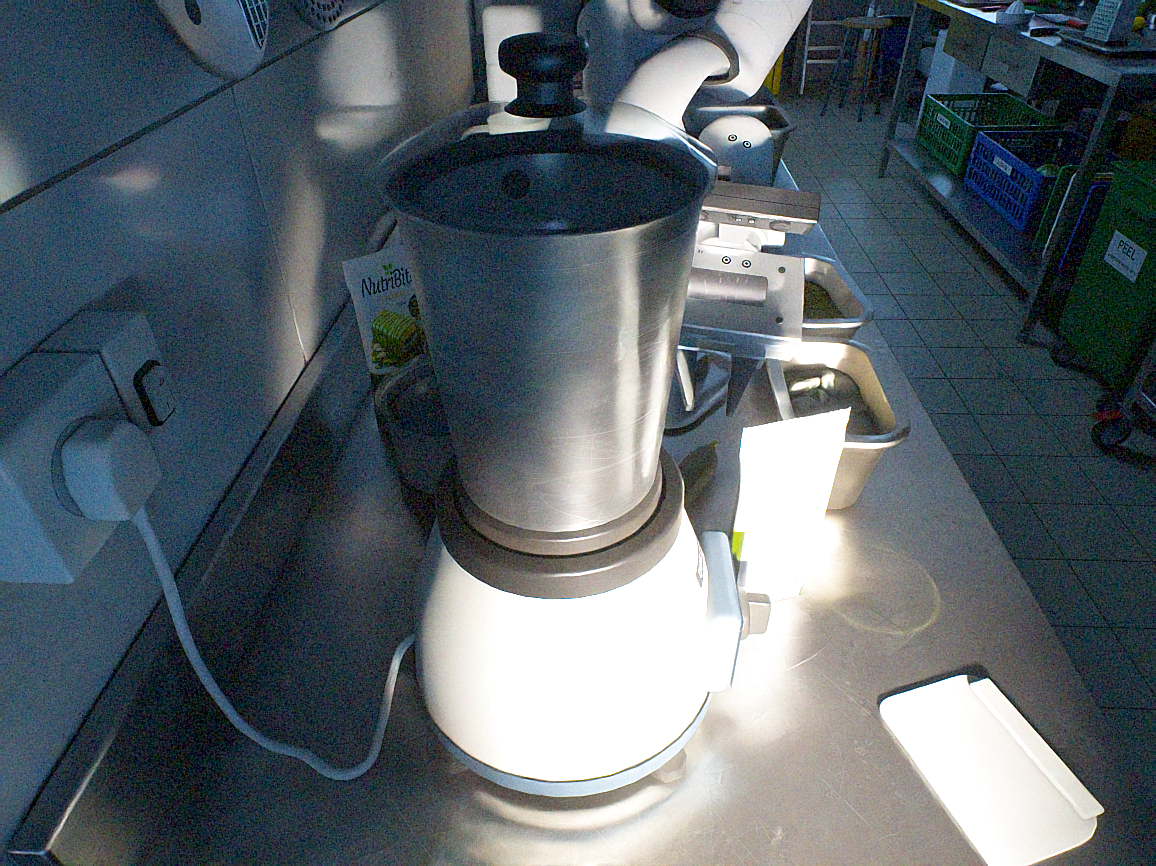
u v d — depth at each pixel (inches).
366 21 35.84
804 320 30.32
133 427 14.70
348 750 19.99
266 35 22.85
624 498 15.42
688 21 40.87
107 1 17.51
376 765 19.64
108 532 15.43
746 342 25.58
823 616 23.23
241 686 21.66
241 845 18.08
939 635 22.57
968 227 116.47
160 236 19.71
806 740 19.94
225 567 21.44
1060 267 99.93
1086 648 62.24
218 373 22.75
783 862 17.51
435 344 13.66
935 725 20.08
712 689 19.27
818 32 213.74
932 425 31.02
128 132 18.34
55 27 15.89
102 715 17.00
